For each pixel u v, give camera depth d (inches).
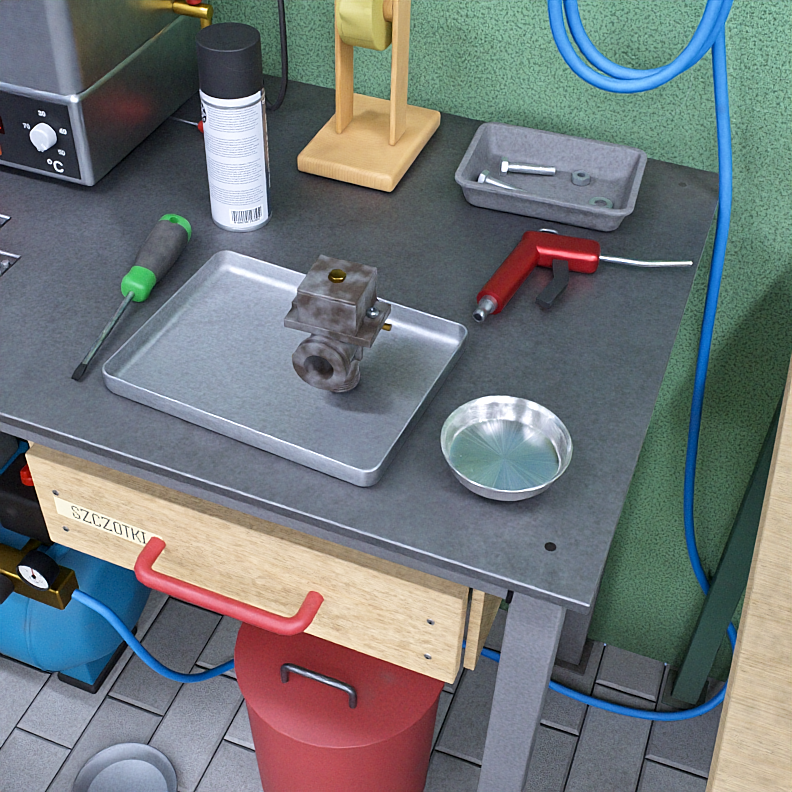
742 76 42.89
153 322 36.90
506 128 45.47
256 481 32.70
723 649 65.68
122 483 36.16
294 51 49.88
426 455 33.64
